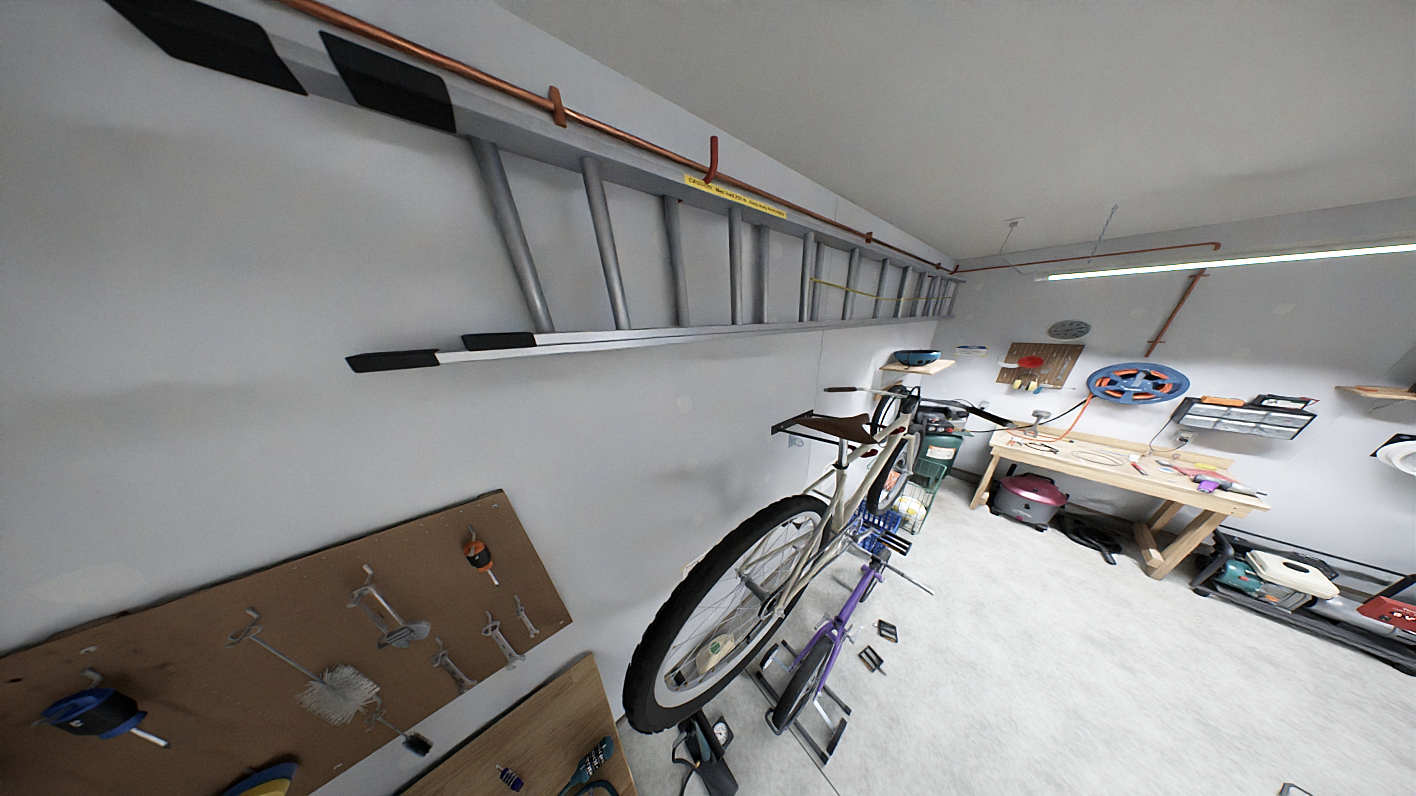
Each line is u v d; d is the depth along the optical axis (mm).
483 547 490
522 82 406
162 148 266
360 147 334
